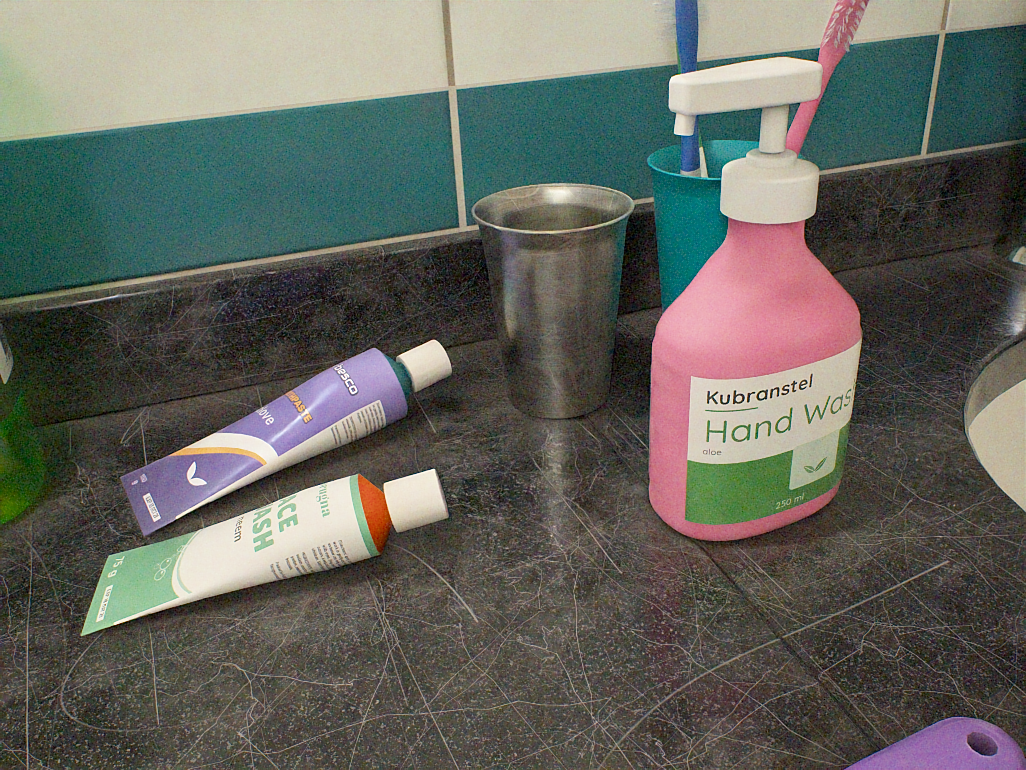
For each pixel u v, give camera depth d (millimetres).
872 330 490
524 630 301
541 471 385
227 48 412
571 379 410
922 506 349
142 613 312
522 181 487
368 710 274
